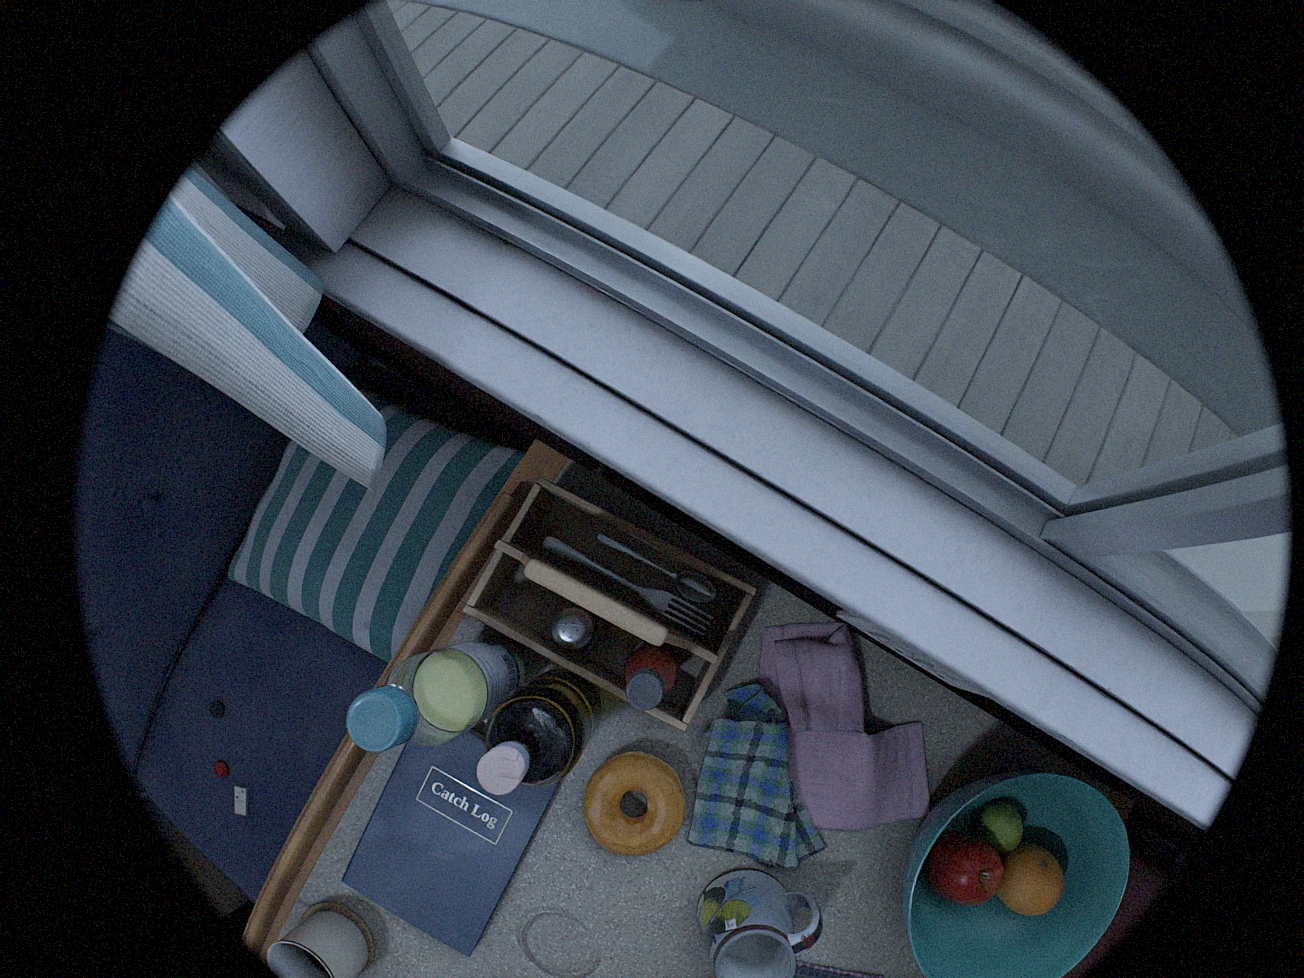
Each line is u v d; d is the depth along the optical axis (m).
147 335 0.156
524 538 0.539
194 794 0.761
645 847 0.491
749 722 0.510
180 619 0.746
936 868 0.474
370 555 0.698
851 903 0.517
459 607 0.555
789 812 0.509
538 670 0.547
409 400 0.872
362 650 0.800
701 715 0.543
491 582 0.510
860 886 0.520
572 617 0.462
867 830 0.528
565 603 0.551
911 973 0.506
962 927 0.494
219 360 0.190
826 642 0.552
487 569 0.499
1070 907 0.467
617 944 0.510
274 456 0.778
